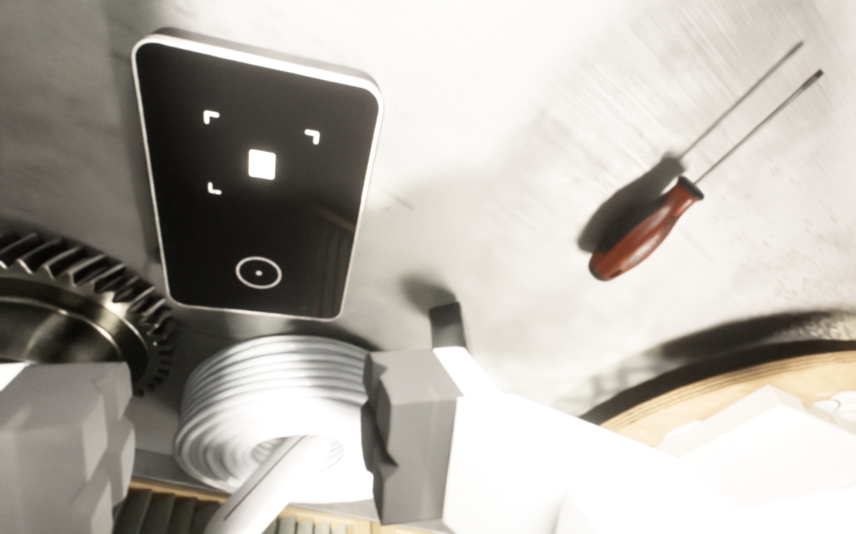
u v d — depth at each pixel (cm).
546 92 23.4
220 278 26.7
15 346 24.7
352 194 23.8
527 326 35.5
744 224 30.6
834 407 40.1
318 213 24.4
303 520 50.2
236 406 29.6
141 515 40.8
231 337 33.2
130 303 27.2
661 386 43.3
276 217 24.3
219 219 24.1
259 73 19.5
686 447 39.7
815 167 28.1
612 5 20.9
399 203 27.0
